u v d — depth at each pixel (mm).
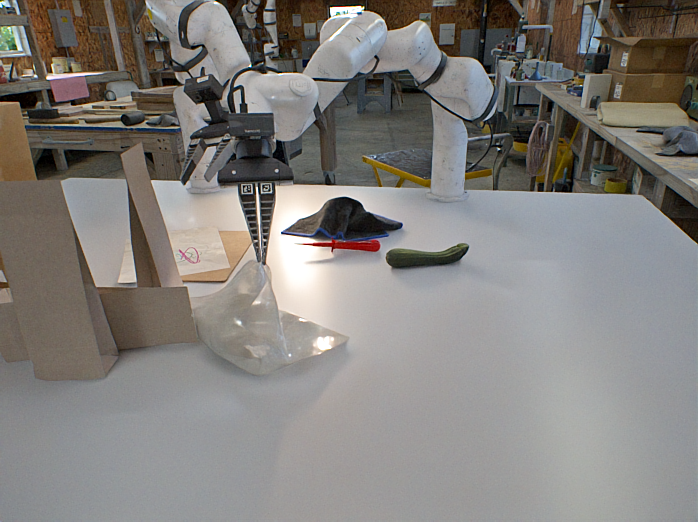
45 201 617
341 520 485
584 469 534
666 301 858
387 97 9402
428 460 551
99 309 699
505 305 860
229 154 1030
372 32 966
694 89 2225
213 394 663
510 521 479
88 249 1147
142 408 642
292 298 904
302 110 853
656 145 1758
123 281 969
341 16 1011
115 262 1074
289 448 572
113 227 1280
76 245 649
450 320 819
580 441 570
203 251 1106
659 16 3188
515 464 542
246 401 649
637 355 718
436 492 512
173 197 1515
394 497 508
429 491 513
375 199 1442
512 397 642
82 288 654
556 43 6654
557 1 6783
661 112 2108
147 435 597
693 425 588
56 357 688
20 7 5123
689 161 1535
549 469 535
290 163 5848
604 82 2616
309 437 587
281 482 528
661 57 2404
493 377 681
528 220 1247
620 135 1943
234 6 12011
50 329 673
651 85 2421
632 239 1116
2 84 4911
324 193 1511
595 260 1019
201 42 1165
